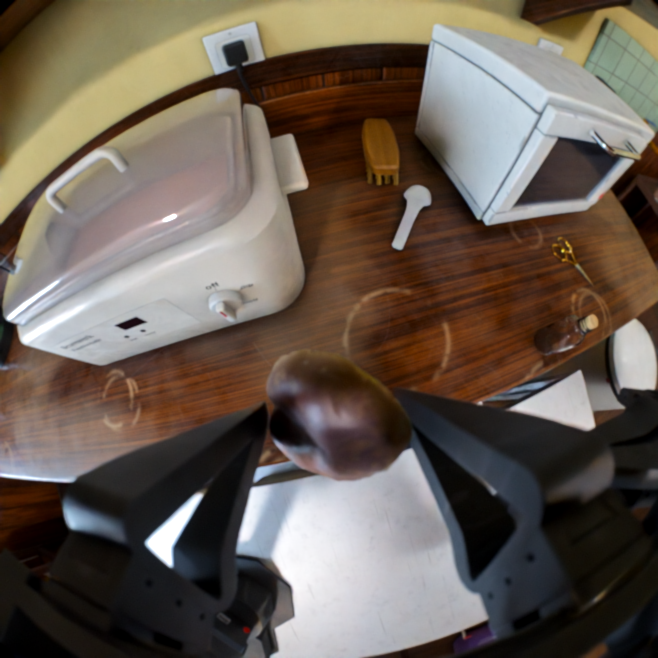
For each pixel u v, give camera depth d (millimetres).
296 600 351
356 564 372
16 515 520
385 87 375
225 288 240
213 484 72
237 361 326
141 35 166
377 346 321
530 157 208
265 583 357
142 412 313
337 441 76
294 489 421
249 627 266
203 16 182
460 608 318
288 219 254
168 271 190
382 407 73
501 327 317
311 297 343
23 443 299
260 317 340
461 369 306
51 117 191
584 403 417
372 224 370
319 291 345
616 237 349
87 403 320
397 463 424
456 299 331
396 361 314
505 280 335
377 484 416
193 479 51
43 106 163
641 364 499
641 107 288
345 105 404
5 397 332
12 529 444
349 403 74
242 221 188
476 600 320
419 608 330
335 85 363
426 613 324
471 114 256
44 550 505
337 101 392
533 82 146
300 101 376
